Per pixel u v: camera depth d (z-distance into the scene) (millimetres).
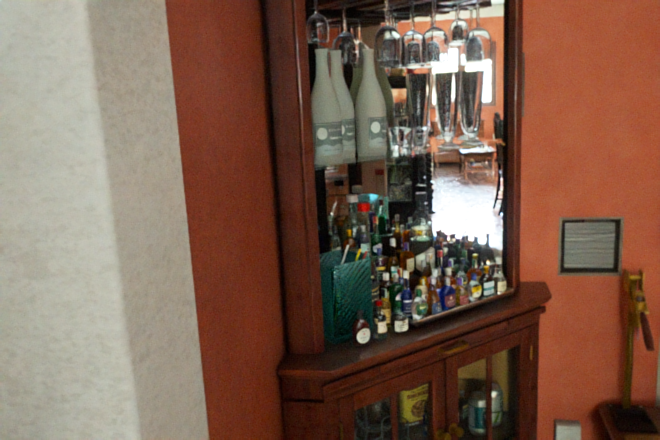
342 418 1503
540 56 1826
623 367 1977
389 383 1573
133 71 440
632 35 1770
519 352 1860
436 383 1669
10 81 400
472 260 1809
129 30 436
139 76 449
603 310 1950
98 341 430
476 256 1867
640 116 1812
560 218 1918
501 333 1791
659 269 1893
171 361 495
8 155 412
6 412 458
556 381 2026
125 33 430
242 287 1240
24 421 456
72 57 389
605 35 1783
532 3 1800
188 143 994
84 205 410
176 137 508
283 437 1523
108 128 408
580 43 1799
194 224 1014
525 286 1916
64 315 431
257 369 1329
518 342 1841
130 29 437
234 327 1193
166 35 492
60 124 400
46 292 429
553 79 1833
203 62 1057
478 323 1670
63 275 424
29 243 424
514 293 1859
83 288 423
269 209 1426
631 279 1849
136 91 444
